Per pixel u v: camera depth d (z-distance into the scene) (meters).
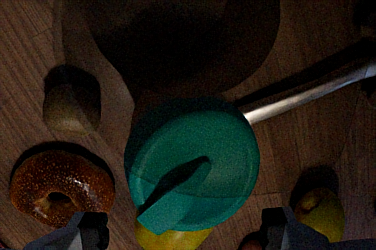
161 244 0.317
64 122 0.286
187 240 0.309
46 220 0.379
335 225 0.291
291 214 0.130
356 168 0.323
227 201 0.226
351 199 0.348
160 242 0.317
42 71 0.316
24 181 0.352
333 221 0.291
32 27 0.295
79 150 0.356
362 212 0.357
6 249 0.129
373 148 0.305
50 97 0.291
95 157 0.358
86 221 0.159
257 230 0.388
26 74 0.319
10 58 0.312
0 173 0.382
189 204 0.221
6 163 0.374
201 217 0.232
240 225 0.386
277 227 0.128
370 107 0.279
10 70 0.318
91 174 0.339
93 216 0.163
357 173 0.326
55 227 0.382
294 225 0.122
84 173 0.338
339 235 0.297
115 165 0.360
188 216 0.233
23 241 0.435
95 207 0.352
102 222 0.163
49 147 0.358
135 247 0.420
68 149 0.356
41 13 0.287
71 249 0.153
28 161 0.351
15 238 0.434
